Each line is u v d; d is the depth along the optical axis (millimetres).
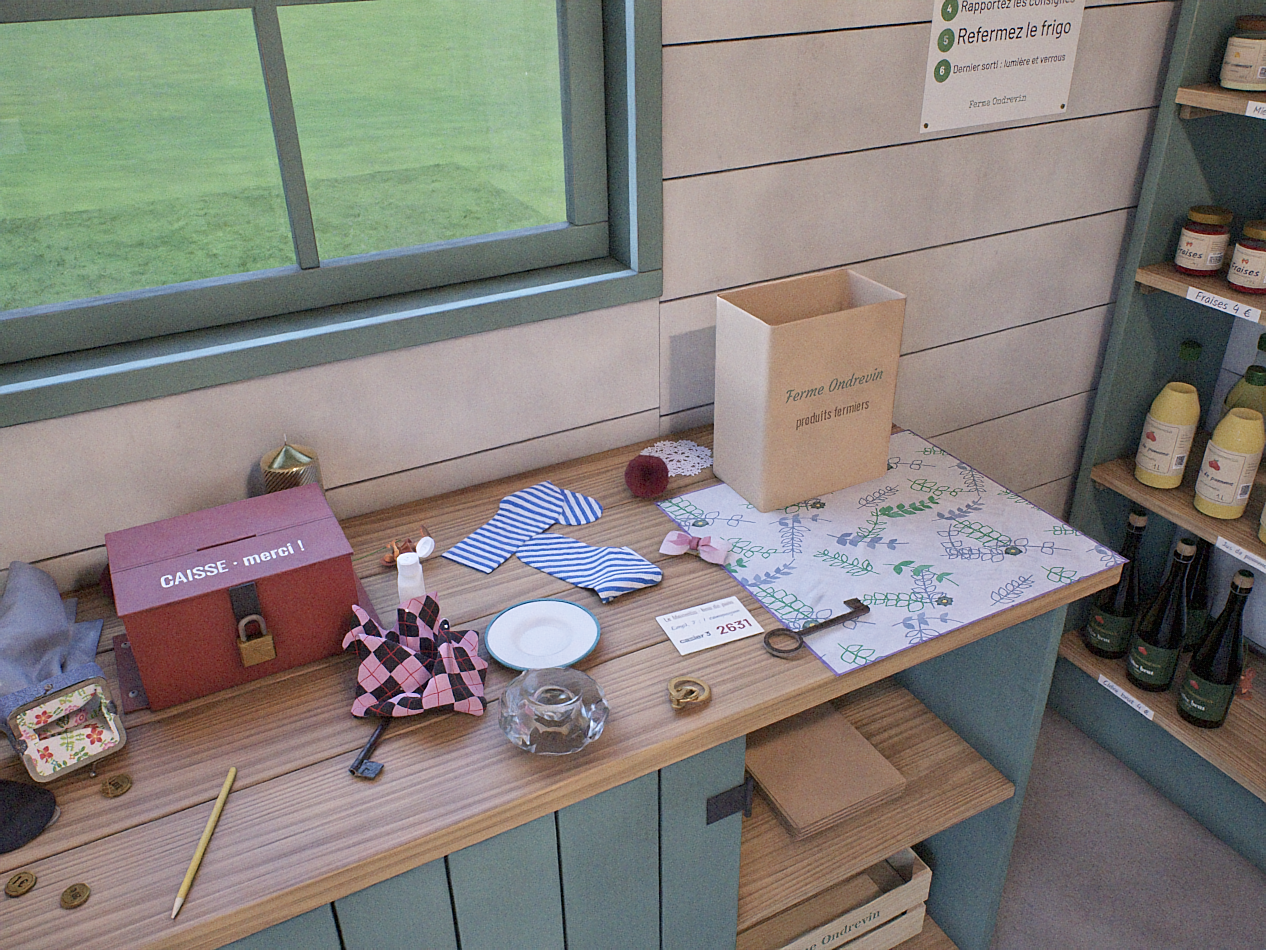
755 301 1377
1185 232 1778
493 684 1092
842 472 1412
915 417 1825
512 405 1432
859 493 1416
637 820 1087
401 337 1300
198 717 1055
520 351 1401
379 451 1367
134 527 1134
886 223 1606
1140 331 1925
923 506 1385
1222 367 2102
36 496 1189
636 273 1422
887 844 1401
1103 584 1272
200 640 1051
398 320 1289
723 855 1186
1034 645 1386
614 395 1504
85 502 1217
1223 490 1833
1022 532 1327
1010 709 1459
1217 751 1951
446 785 971
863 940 1652
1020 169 1689
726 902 1229
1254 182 1893
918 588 1226
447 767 991
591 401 1490
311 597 1090
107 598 1233
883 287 1365
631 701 1067
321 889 889
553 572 1261
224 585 1038
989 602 1201
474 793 962
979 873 1616
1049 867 1966
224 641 1064
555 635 1153
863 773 1477
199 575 1053
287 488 1234
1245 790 1939
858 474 1427
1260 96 1615
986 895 1614
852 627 1165
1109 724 2199
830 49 1426
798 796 1442
